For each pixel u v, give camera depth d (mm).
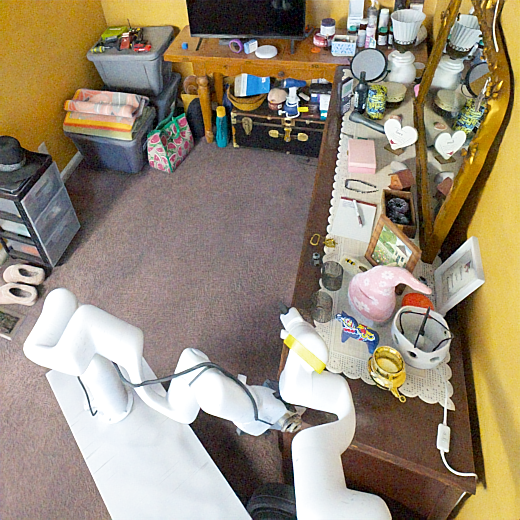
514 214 1054
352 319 1276
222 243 2632
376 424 1163
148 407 1441
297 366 971
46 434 1974
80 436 1407
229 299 2341
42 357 1018
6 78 2680
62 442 1938
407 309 1275
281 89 3028
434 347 1271
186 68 3597
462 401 1172
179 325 2273
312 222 1708
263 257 2510
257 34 2850
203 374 961
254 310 2270
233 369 2060
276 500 1293
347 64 2553
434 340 1277
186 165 3230
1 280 2685
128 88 3416
